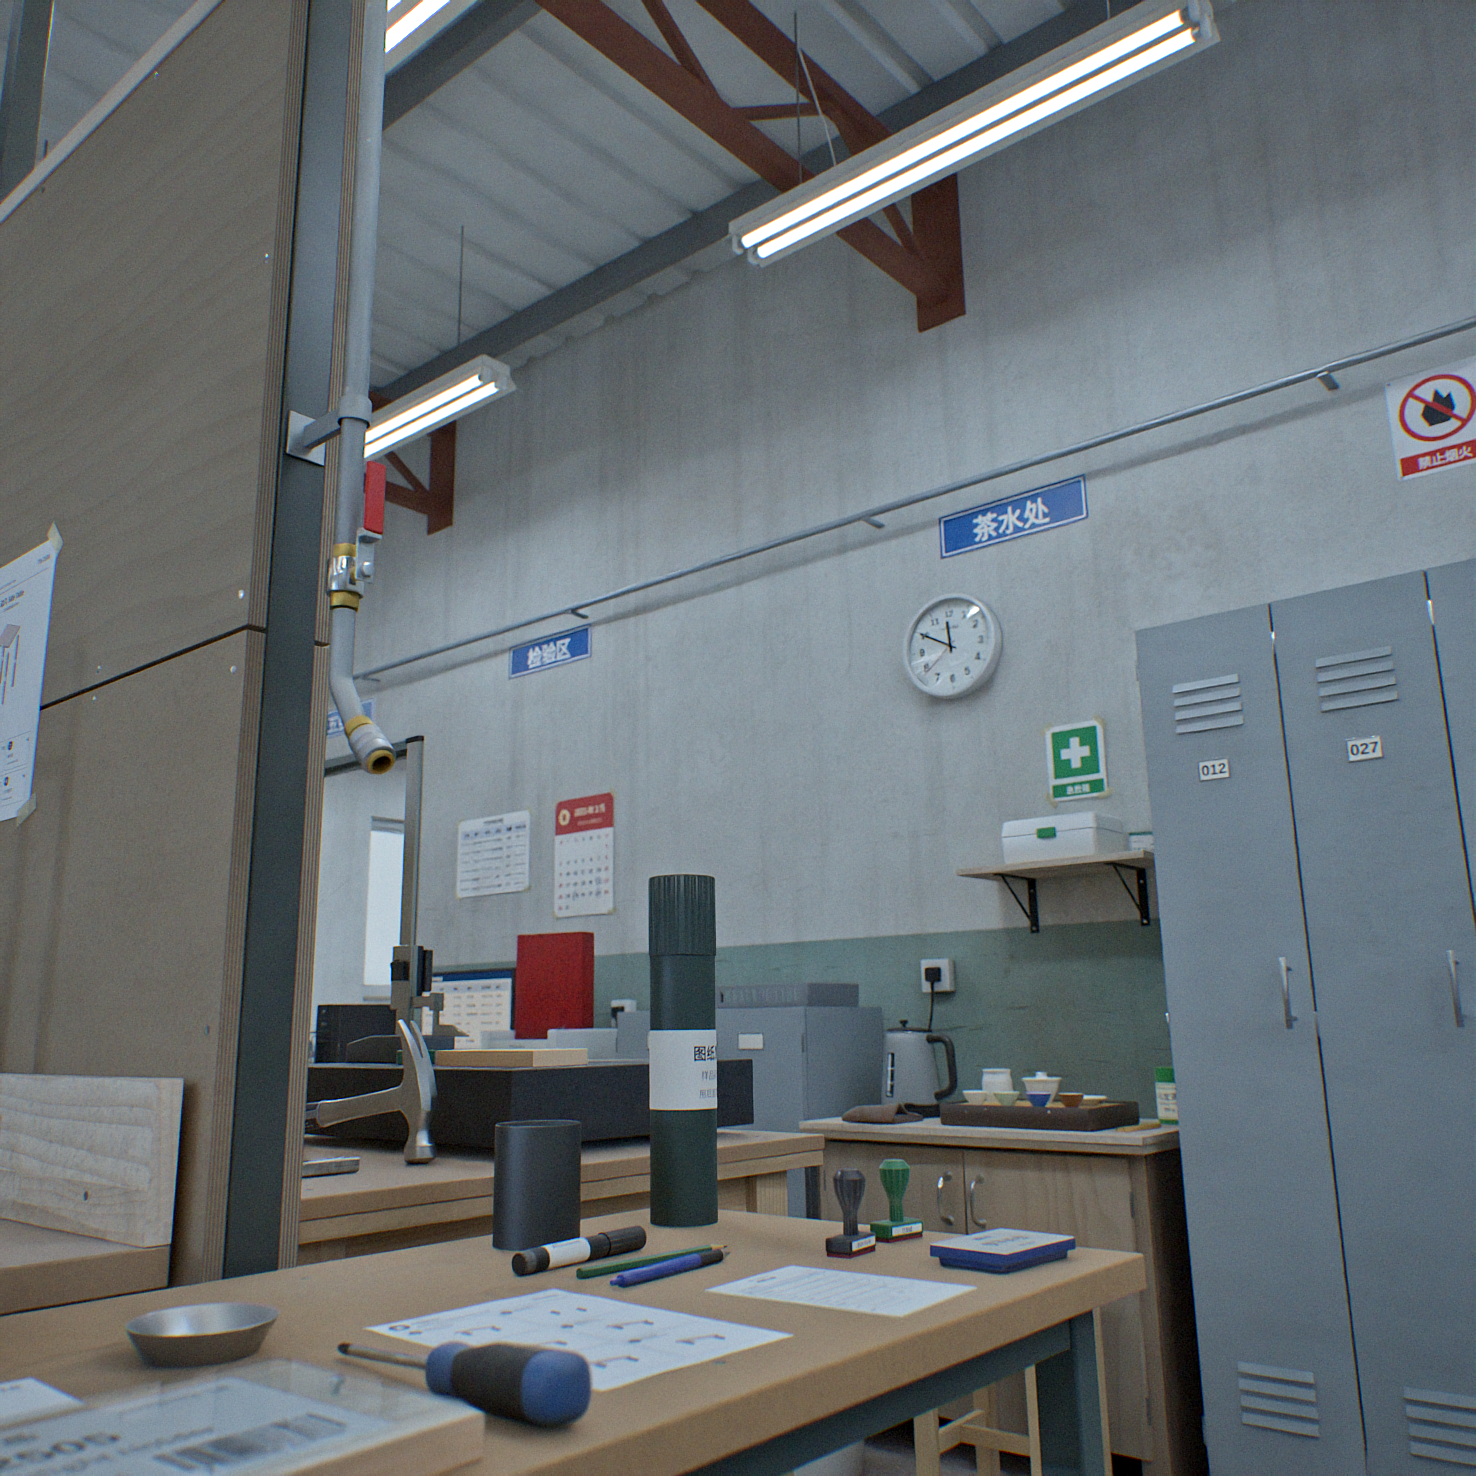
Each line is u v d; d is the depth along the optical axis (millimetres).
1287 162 3249
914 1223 1057
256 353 1120
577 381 4979
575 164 4018
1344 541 3010
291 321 1129
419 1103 1310
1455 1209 2276
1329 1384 2361
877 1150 3050
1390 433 2982
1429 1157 2315
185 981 1026
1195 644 2750
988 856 3487
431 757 5206
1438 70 3043
